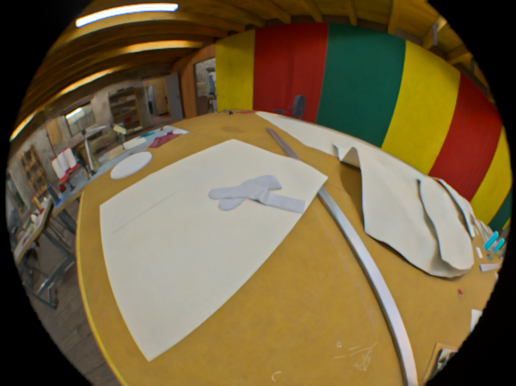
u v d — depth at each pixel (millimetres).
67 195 454
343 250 379
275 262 358
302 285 308
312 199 536
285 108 2667
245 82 2813
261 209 501
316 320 237
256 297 286
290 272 336
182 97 4734
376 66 1195
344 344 176
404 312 185
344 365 131
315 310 256
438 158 1134
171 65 4055
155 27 1053
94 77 1547
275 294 292
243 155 806
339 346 175
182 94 4631
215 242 393
